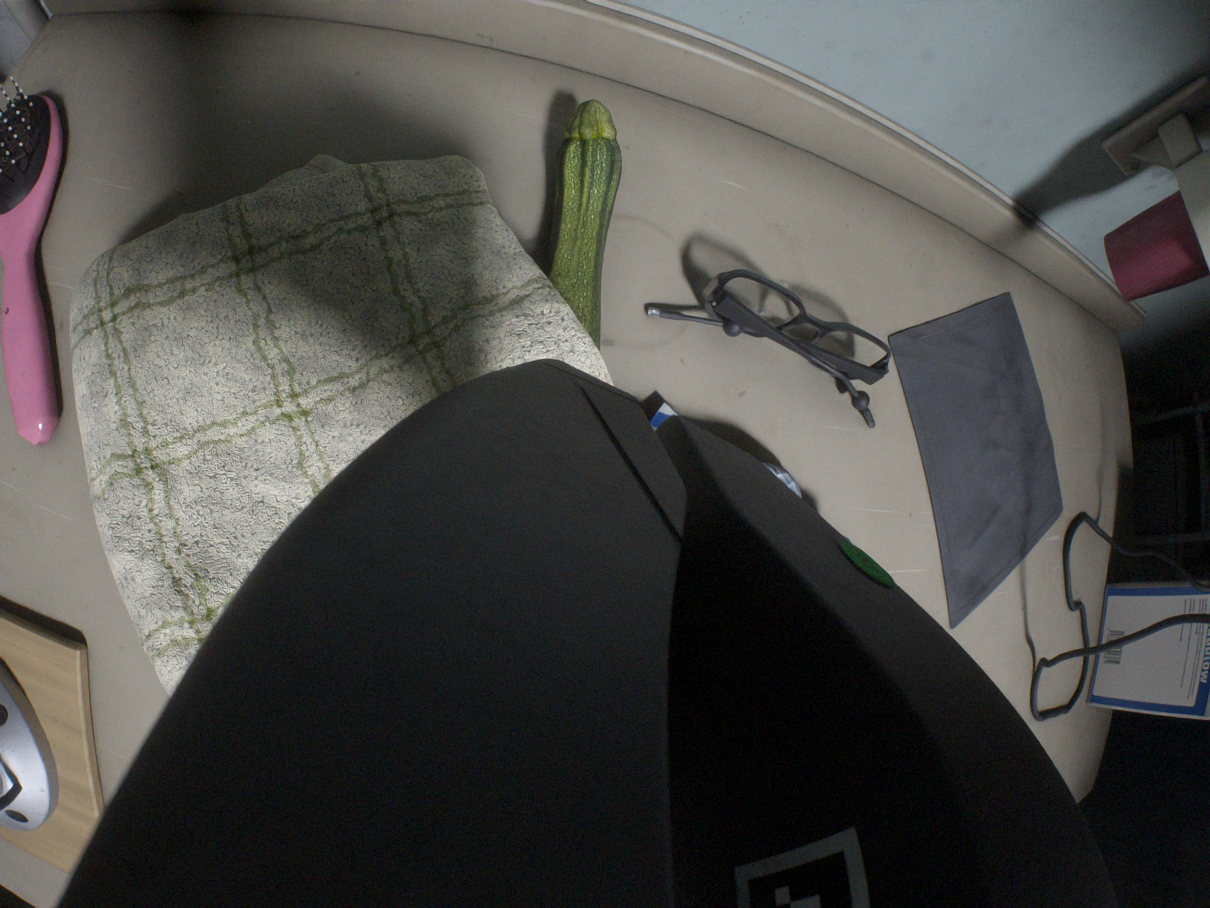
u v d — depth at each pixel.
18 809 0.084
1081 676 0.250
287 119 0.233
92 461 0.130
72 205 0.194
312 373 0.174
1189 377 0.455
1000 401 0.291
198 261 0.161
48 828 0.095
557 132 0.263
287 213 0.178
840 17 0.214
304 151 0.230
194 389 0.154
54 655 0.131
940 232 0.322
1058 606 0.262
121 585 0.115
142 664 0.150
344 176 0.190
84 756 0.119
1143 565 0.505
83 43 0.217
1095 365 0.355
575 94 0.274
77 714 0.126
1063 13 0.148
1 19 0.208
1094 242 0.296
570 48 0.261
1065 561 0.271
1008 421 0.288
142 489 0.129
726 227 0.270
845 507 0.240
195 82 0.227
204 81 0.228
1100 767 0.711
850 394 0.259
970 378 0.287
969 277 0.318
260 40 0.243
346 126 0.238
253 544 0.142
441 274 0.189
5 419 0.159
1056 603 0.262
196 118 0.222
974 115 0.240
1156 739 0.658
